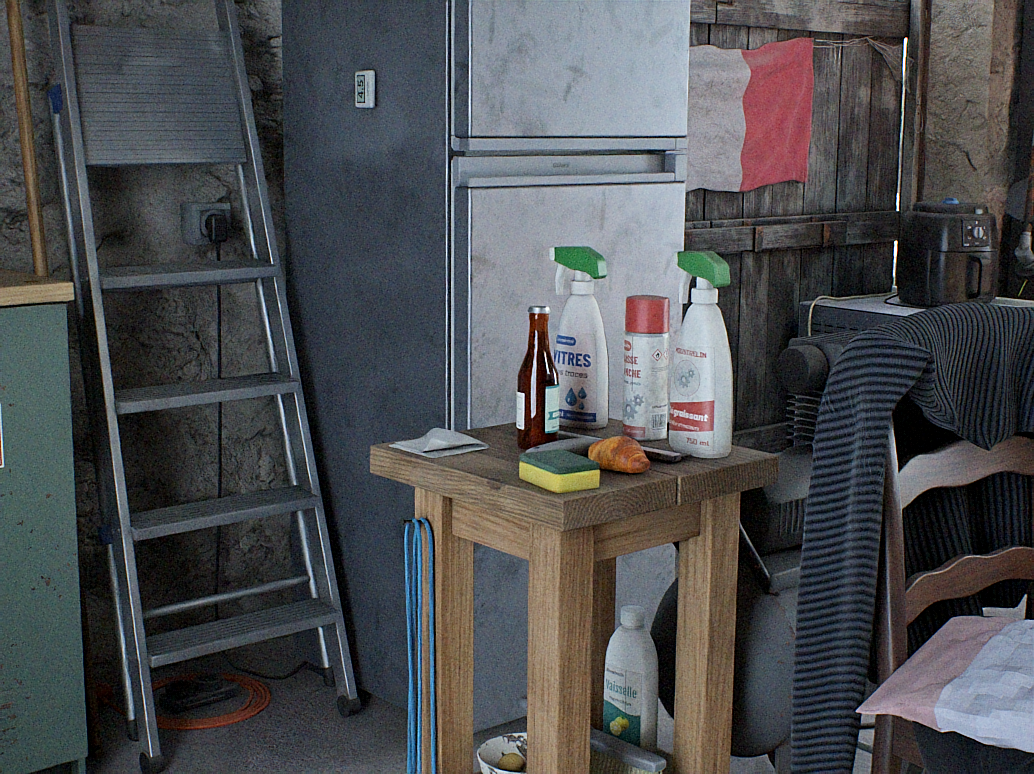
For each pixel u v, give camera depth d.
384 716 2.976
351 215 2.876
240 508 2.831
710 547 2.055
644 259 2.903
